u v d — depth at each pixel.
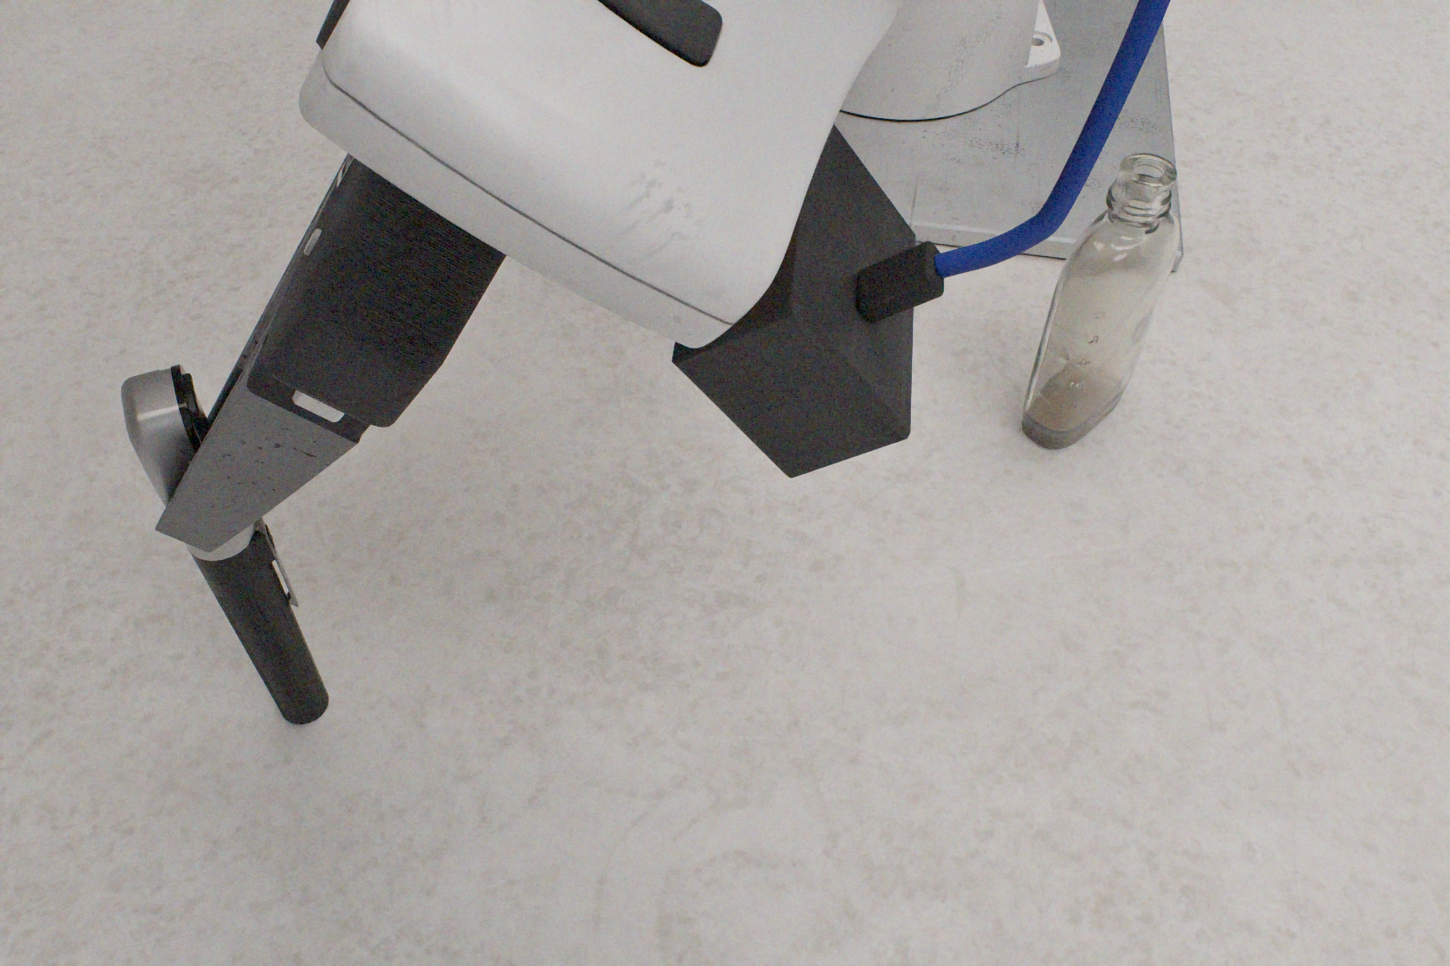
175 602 0.495
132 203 0.655
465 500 0.529
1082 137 0.232
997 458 0.546
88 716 0.463
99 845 0.431
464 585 0.501
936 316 0.604
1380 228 0.649
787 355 0.252
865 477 0.539
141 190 0.662
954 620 0.492
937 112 0.683
